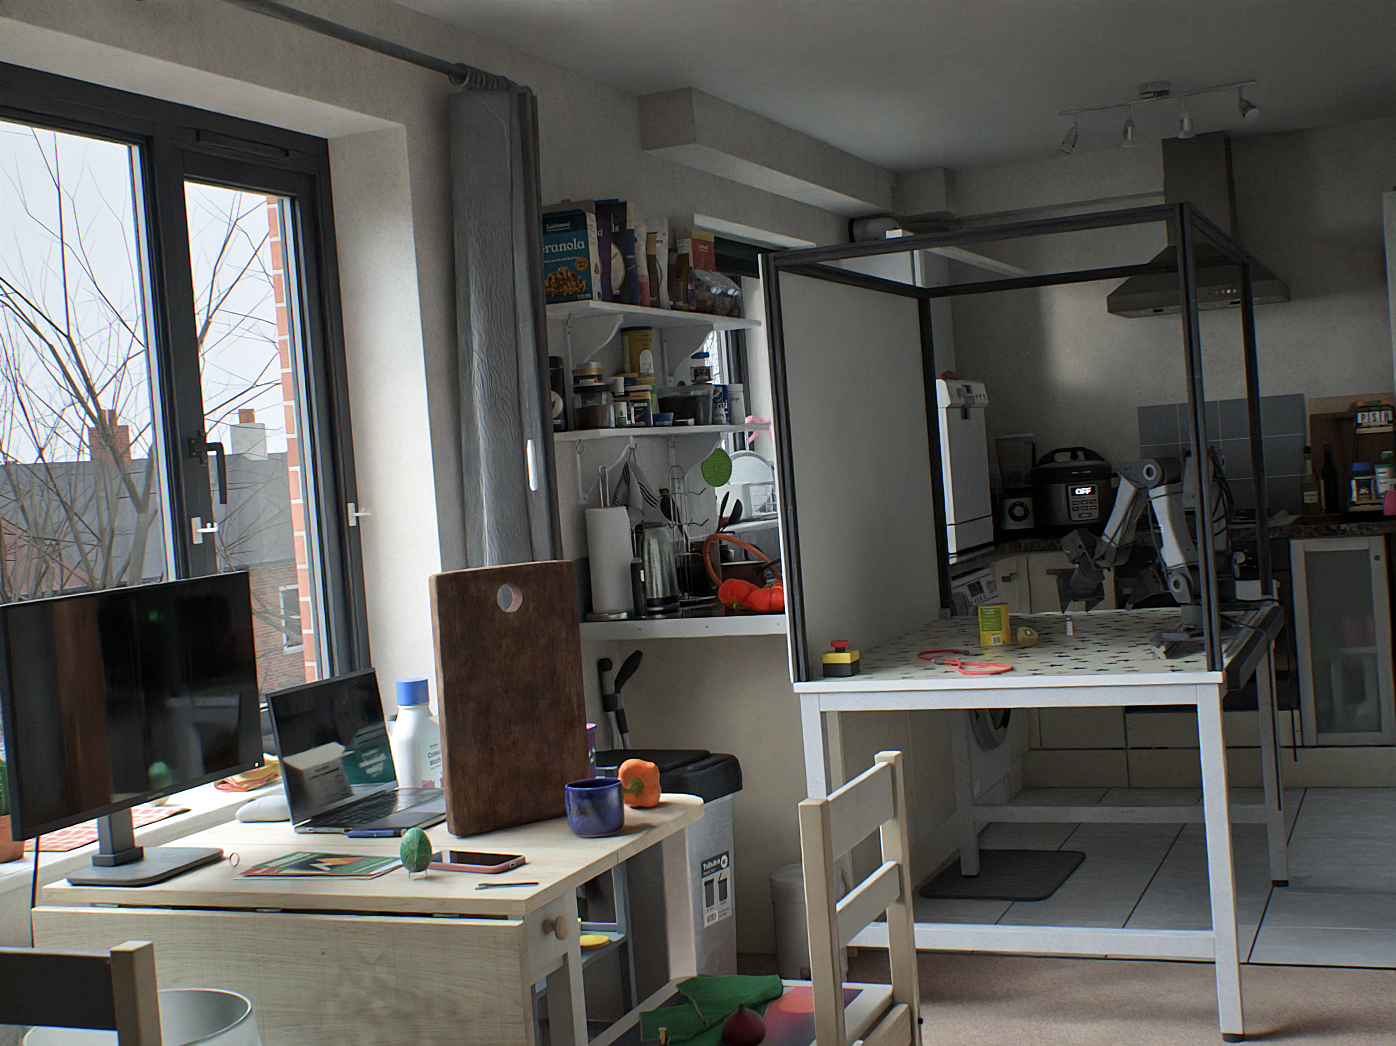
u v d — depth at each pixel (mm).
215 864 2671
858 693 3985
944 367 6837
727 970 4062
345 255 4002
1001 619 4433
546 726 2814
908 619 4934
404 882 2451
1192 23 4738
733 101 5299
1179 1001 4011
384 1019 2365
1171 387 6881
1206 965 4260
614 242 4527
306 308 3924
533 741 2799
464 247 4005
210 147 3616
